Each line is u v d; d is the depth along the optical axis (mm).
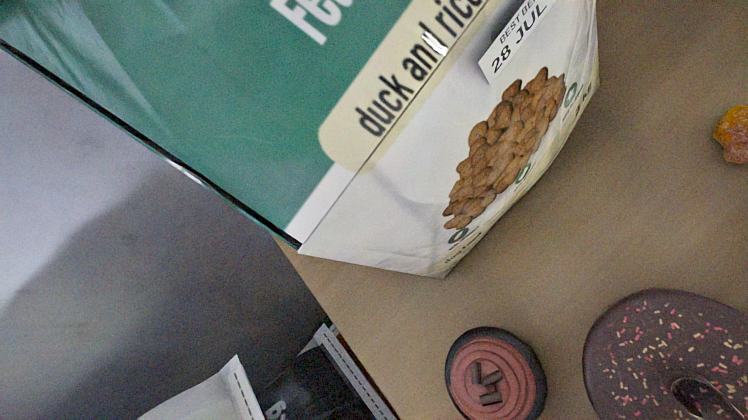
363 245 205
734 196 252
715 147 263
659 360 191
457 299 323
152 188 444
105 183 407
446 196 207
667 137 278
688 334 188
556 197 304
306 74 160
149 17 154
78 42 156
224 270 607
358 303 367
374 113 167
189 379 739
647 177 278
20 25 156
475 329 276
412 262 254
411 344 332
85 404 603
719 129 253
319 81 161
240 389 397
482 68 169
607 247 279
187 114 162
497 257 315
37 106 331
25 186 363
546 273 295
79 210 408
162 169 437
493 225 302
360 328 359
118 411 665
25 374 498
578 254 287
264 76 159
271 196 172
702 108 272
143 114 163
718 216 254
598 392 199
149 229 476
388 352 341
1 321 433
